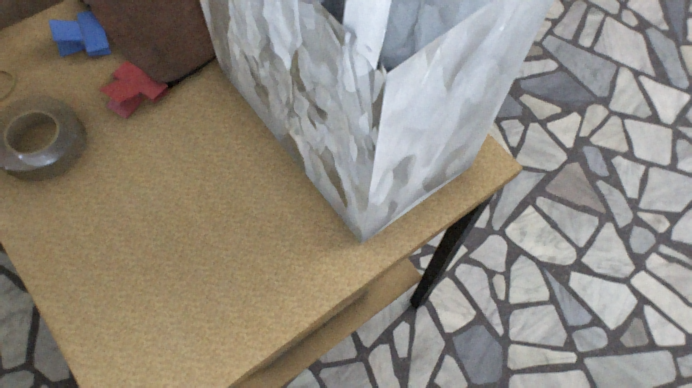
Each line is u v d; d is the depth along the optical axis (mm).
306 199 581
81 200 575
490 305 1168
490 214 1256
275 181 589
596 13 1506
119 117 617
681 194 1286
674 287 1194
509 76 448
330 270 550
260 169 595
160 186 584
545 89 1400
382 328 1143
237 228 566
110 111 620
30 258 549
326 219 572
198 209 574
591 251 1223
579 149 1331
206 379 505
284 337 522
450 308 1164
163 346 516
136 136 608
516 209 1262
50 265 546
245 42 513
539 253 1219
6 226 562
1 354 1108
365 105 363
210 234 563
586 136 1346
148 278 543
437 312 1160
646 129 1357
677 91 1405
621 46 1461
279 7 402
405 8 533
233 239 561
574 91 1399
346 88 379
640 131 1354
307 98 457
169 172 591
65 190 579
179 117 619
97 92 630
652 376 1117
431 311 1161
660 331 1155
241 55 549
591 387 1106
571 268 1207
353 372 1106
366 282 546
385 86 318
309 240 562
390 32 578
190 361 511
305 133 518
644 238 1239
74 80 636
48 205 572
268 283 543
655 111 1380
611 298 1181
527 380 1108
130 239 559
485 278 1192
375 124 363
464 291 1180
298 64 425
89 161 594
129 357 512
